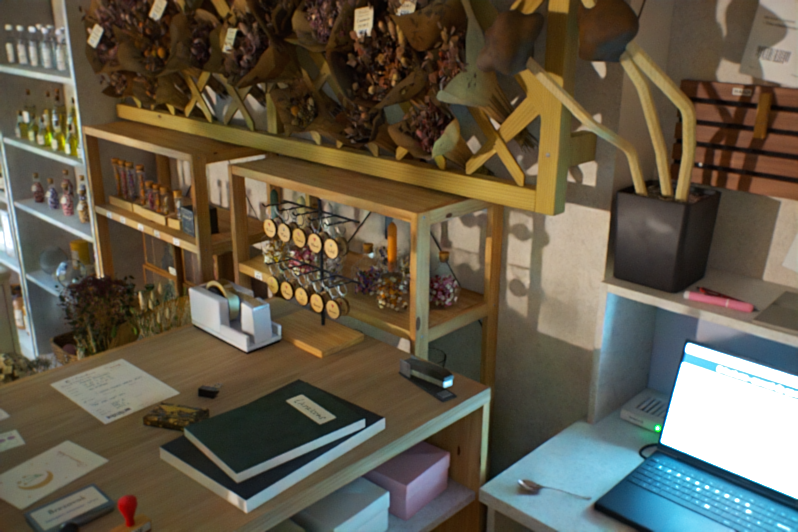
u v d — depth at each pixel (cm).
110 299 199.7
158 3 212.5
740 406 145.5
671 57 162.0
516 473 150.6
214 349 160.8
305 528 135.8
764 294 151.7
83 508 108.7
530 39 135.8
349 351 160.4
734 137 154.8
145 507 111.4
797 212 151.8
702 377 150.5
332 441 124.2
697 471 148.8
